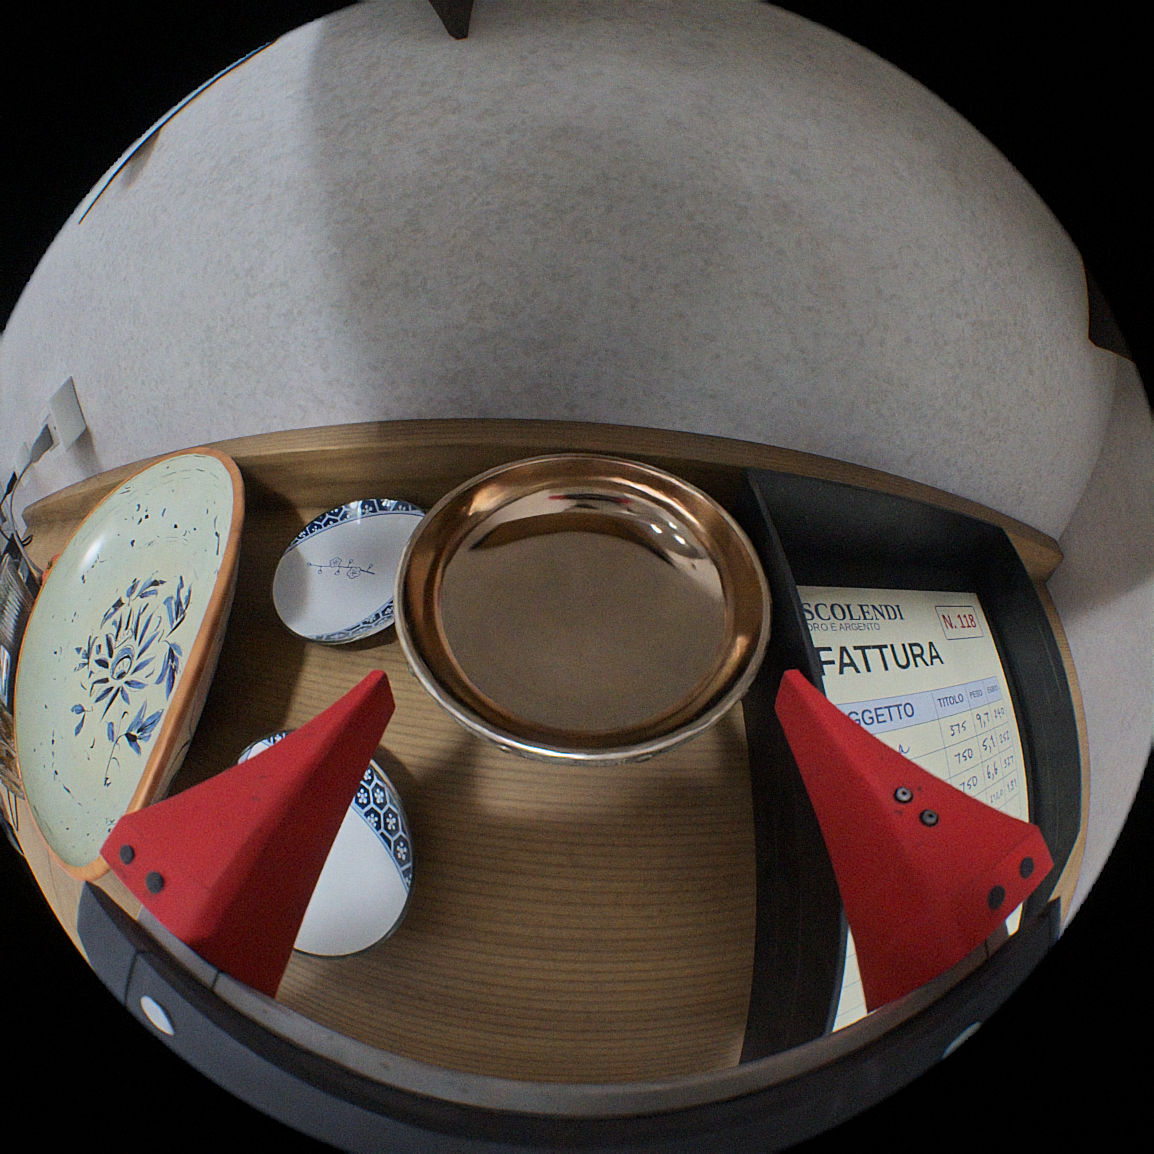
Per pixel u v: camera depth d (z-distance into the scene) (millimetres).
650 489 209
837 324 163
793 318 168
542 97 87
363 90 64
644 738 141
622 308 181
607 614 191
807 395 202
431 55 52
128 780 111
